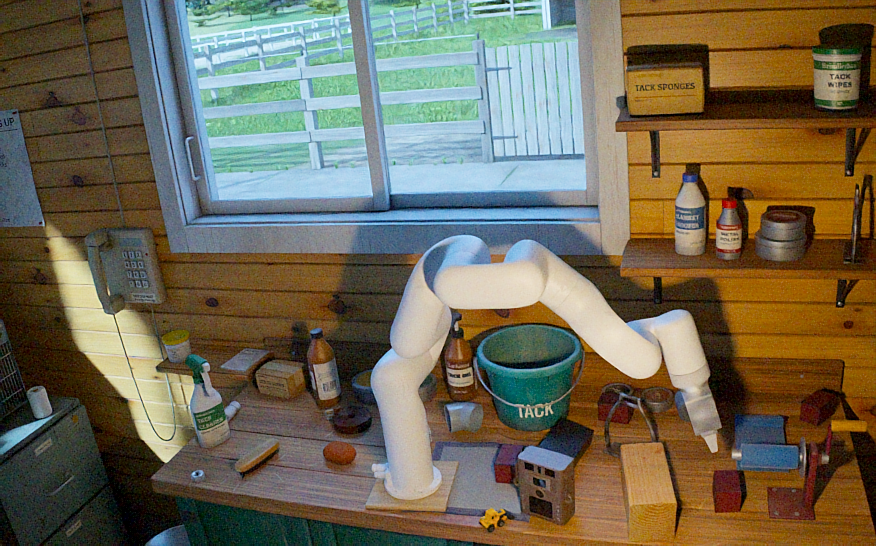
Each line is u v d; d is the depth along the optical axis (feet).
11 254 8.382
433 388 6.647
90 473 8.500
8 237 8.326
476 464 5.656
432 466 5.401
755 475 5.099
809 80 5.232
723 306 6.030
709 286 6.010
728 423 5.749
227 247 7.260
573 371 6.037
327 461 5.894
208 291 7.601
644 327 4.618
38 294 8.459
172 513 9.059
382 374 5.002
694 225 5.463
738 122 4.877
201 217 7.496
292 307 7.340
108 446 9.000
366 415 6.339
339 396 6.723
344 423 6.241
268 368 7.000
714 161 5.658
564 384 5.891
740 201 5.700
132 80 7.009
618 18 5.454
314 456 5.977
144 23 6.686
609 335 4.384
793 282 5.781
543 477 4.828
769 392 6.079
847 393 5.943
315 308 7.260
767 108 5.135
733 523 4.672
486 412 6.347
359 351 7.180
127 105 7.127
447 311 5.153
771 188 5.590
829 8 5.021
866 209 5.410
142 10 6.646
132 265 7.562
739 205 5.713
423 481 5.313
